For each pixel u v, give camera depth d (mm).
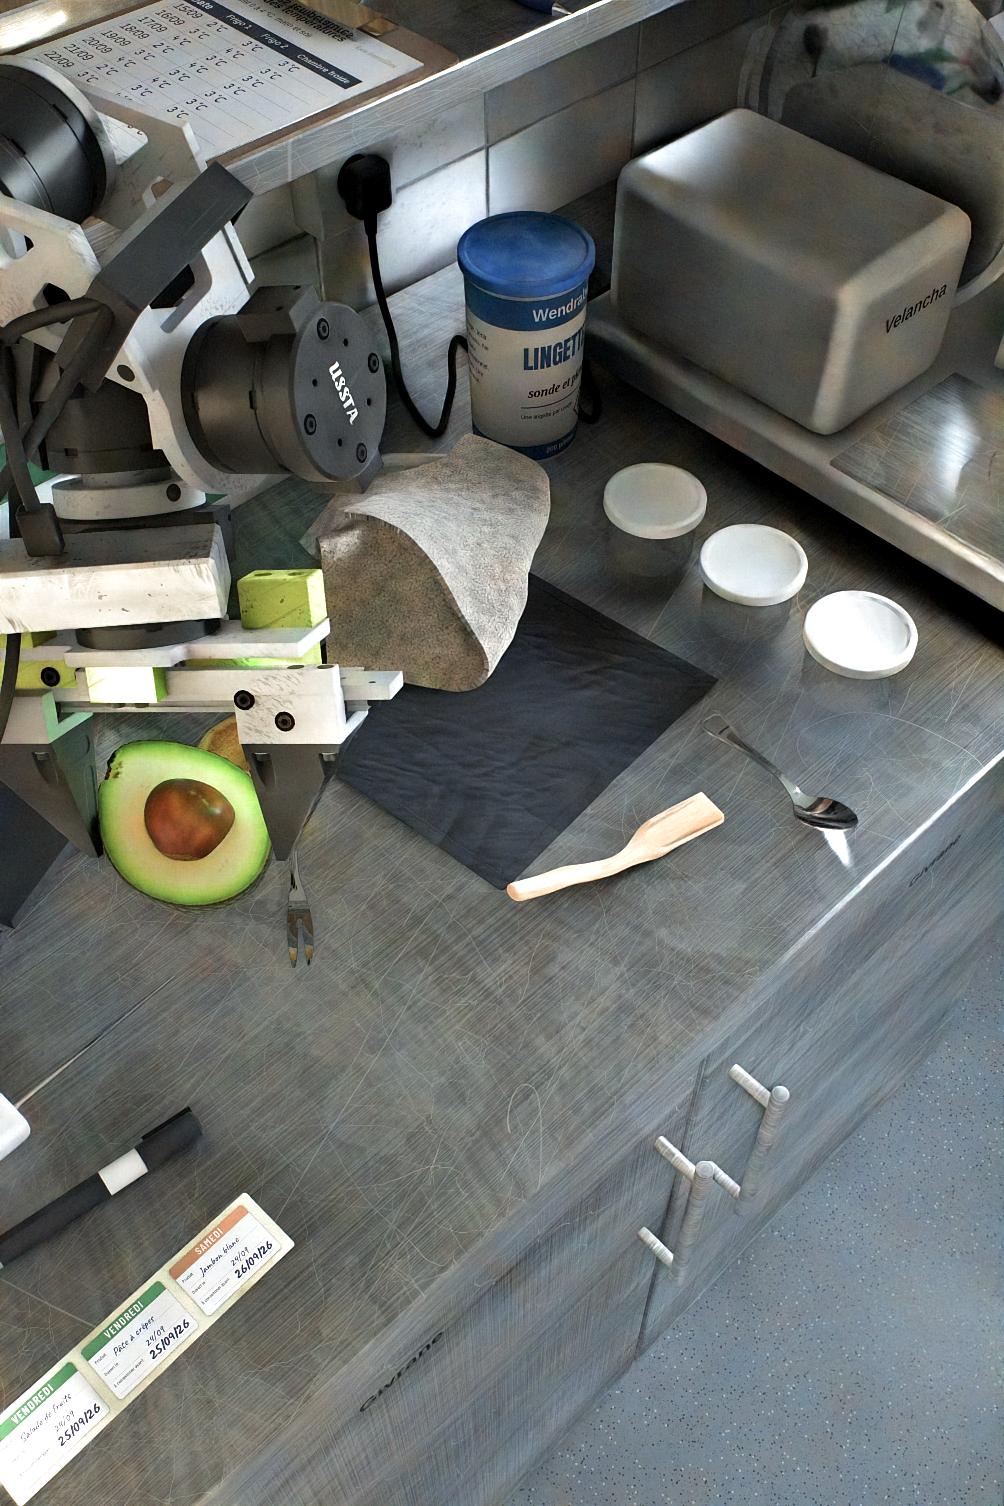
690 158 1079
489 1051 830
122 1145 794
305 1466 783
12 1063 826
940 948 1259
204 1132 799
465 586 930
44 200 475
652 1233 1087
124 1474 689
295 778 575
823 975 990
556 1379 1152
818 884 903
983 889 1241
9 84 477
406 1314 738
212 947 875
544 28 1040
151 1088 816
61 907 893
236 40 1016
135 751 638
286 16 1040
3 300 477
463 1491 1148
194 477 514
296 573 578
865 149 1105
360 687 559
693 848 921
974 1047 1767
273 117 946
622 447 1176
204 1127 801
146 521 536
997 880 1265
